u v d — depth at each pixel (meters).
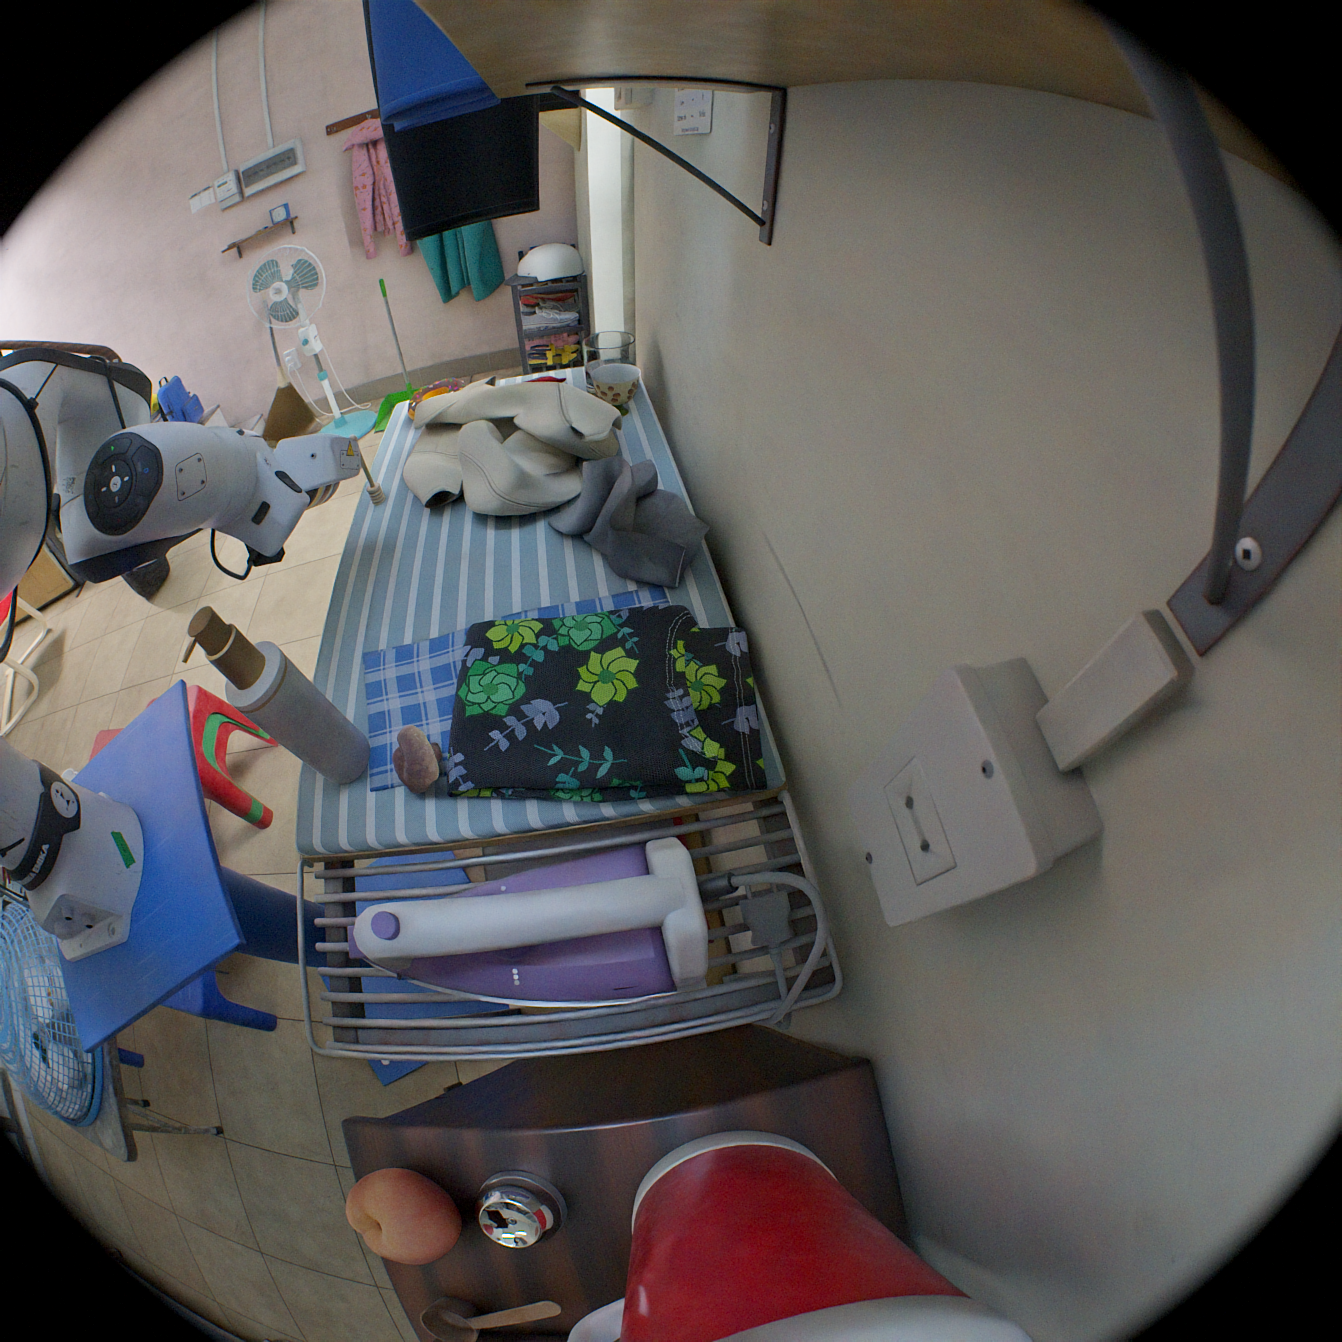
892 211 0.152
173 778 0.373
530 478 0.537
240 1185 0.566
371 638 0.490
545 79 0.140
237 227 1.208
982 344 0.142
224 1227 0.445
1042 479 0.138
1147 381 0.084
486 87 0.220
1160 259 0.059
